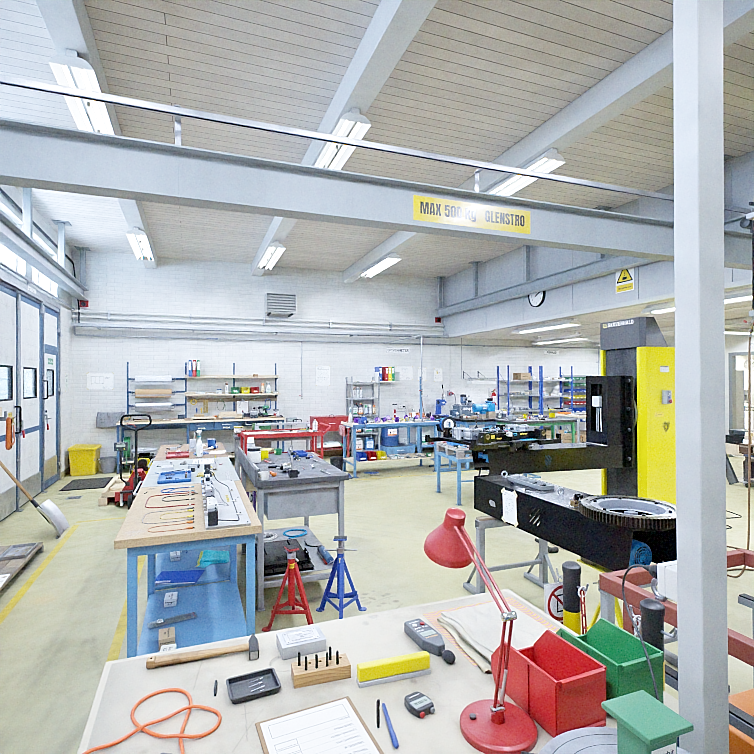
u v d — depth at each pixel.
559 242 3.455
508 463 5.256
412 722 1.138
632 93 3.730
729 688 2.509
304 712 1.168
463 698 1.223
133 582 2.257
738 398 10.457
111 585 3.858
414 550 4.619
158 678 1.312
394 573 4.068
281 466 3.723
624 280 6.712
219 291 9.805
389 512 5.963
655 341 5.582
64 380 8.374
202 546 2.363
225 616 2.958
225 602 3.146
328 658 1.305
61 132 2.427
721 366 1.082
